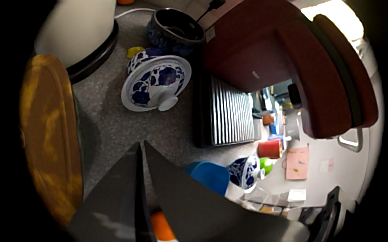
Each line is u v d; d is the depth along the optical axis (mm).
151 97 109
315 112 55
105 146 101
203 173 188
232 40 144
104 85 112
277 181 1316
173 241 130
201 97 195
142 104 115
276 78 205
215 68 191
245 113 256
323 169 687
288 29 69
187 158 181
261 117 352
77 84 78
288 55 81
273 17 81
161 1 185
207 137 173
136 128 138
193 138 199
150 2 178
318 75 50
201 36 178
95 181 74
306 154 991
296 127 930
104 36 79
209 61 187
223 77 221
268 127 527
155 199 123
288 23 67
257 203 1440
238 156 282
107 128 108
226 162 244
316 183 703
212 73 207
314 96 56
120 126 122
